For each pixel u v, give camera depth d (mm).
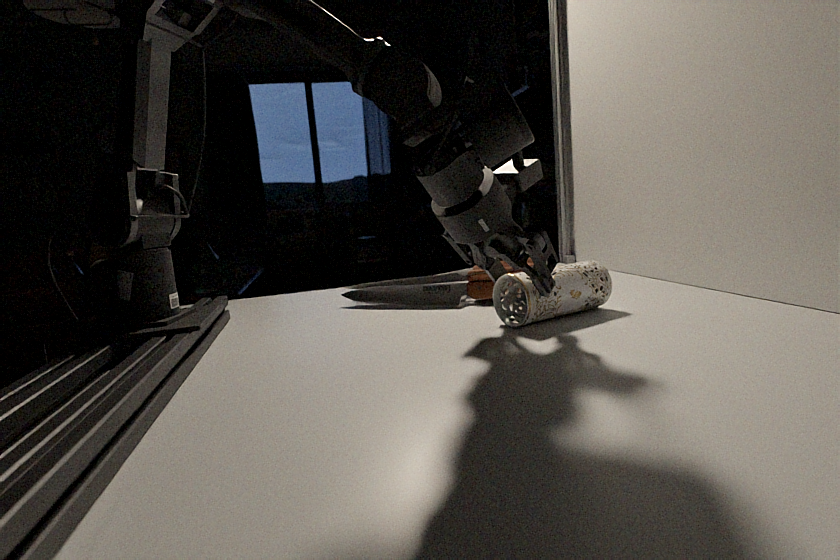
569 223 1121
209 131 4017
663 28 774
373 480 298
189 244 3877
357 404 416
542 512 255
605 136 952
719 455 294
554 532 239
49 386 404
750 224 660
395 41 4104
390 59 464
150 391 411
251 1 494
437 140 500
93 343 537
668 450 304
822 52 546
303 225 3928
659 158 815
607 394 394
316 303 891
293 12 487
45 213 3911
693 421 338
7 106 3783
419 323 679
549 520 248
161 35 541
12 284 2282
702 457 293
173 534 262
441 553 232
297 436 366
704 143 720
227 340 673
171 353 479
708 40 693
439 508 266
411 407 401
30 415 373
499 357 507
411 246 3416
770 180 625
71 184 3934
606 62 923
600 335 553
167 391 454
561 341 543
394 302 806
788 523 232
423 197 3896
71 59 3823
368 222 4419
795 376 398
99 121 3914
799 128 581
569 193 1106
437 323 670
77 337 549
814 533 224
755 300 651
